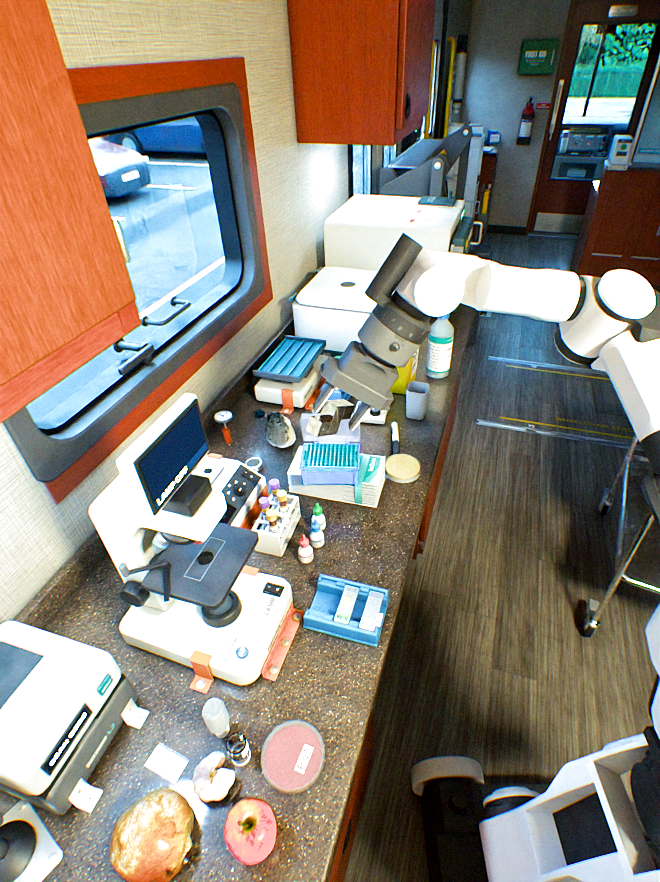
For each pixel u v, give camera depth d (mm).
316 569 980
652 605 1898
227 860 633
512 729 1567
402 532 1049
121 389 1021
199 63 1048
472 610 1895
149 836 604
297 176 1616
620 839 692
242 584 895
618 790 774
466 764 1329
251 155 1311
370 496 1092
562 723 1578
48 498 873
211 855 637
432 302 649
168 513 666
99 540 987
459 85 4090
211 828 659
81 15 771
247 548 779
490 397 3018
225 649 799
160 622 839
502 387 3102
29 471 825
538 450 2623
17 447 794
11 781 589
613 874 679
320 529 1050
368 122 1475
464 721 1588
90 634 880
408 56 1402
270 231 1502
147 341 1160
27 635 721
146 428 1099
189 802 682
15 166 372
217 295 1365
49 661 690
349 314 1498
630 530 1707
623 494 1831
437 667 1726
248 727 755
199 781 670
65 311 438
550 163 5089
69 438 887
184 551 776
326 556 1004
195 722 762
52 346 431
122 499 688
